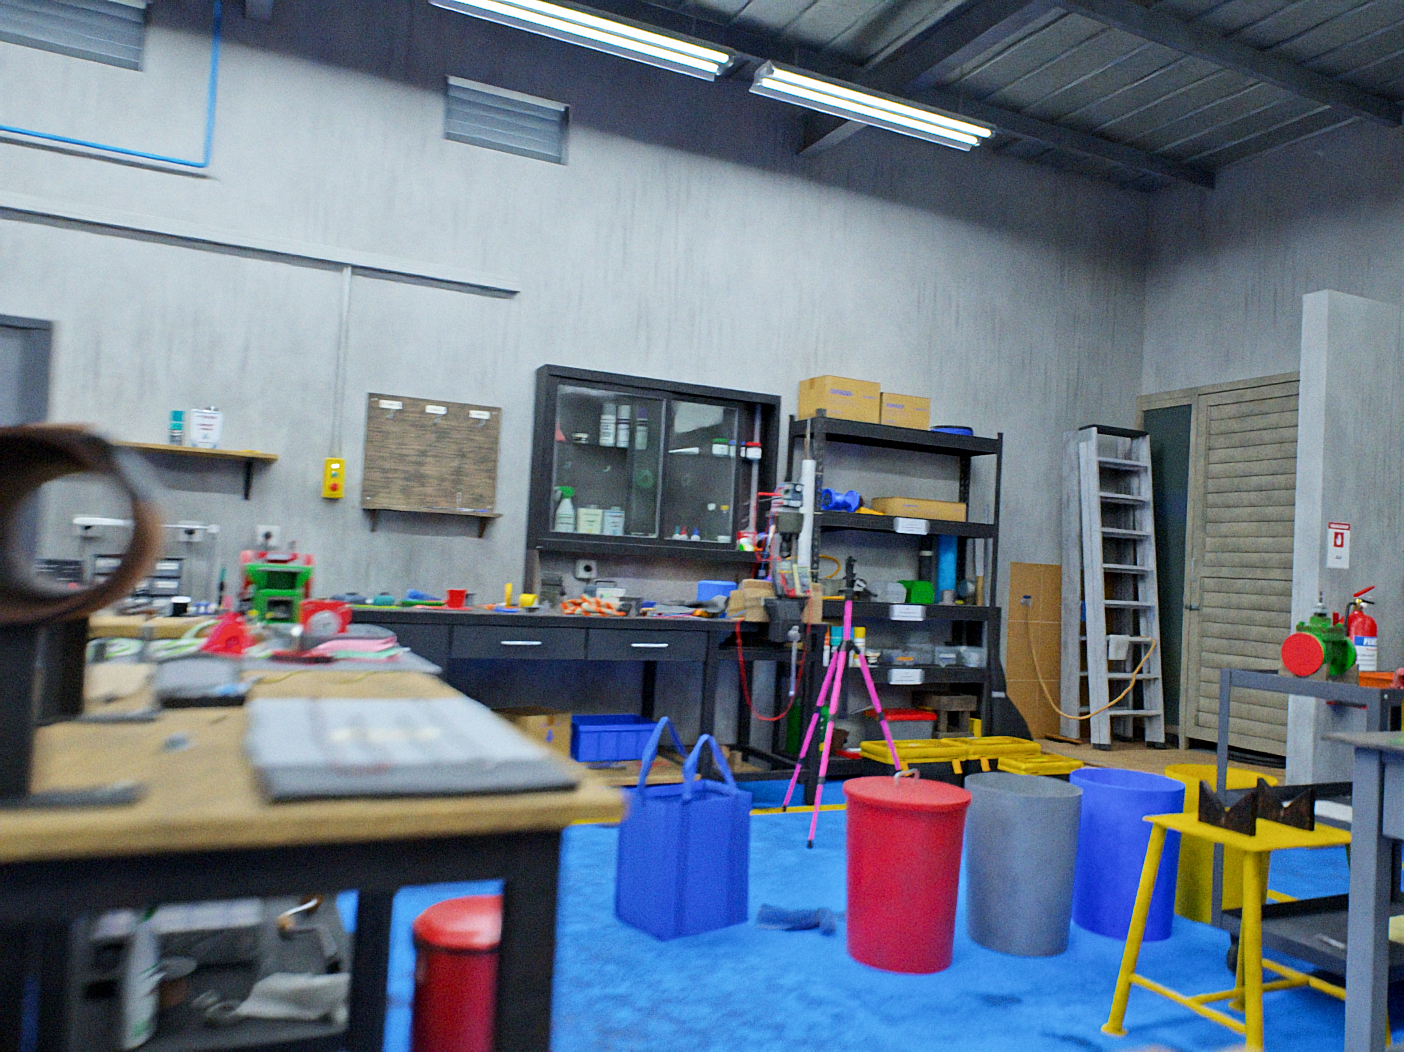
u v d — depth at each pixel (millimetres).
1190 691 6245
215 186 4472
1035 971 2920
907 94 4895
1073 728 6245
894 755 4436
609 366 5224
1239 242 6196
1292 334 5853
